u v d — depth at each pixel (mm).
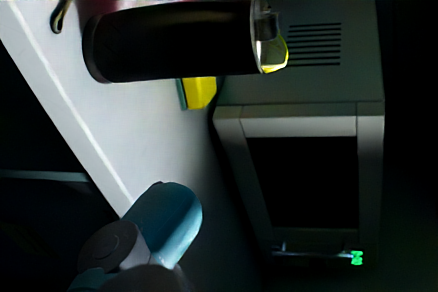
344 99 585
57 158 506
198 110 613
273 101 616
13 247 836
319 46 679
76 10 349
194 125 599
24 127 571
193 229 188
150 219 178
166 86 517
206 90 554
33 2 298
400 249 975
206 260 636
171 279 89
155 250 173
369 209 702
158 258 174
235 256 773
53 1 320
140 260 165
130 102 438
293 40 707
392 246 986
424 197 1052
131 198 439
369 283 939
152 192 189
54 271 879
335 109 575
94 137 379
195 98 542
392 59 940
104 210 608
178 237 180
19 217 707
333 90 601
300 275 999
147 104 473
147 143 472
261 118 599
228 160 682
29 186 610
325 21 725
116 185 423
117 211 463
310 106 590
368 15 710
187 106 553
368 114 554
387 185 1108
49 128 553
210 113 658
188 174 578
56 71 328
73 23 346
